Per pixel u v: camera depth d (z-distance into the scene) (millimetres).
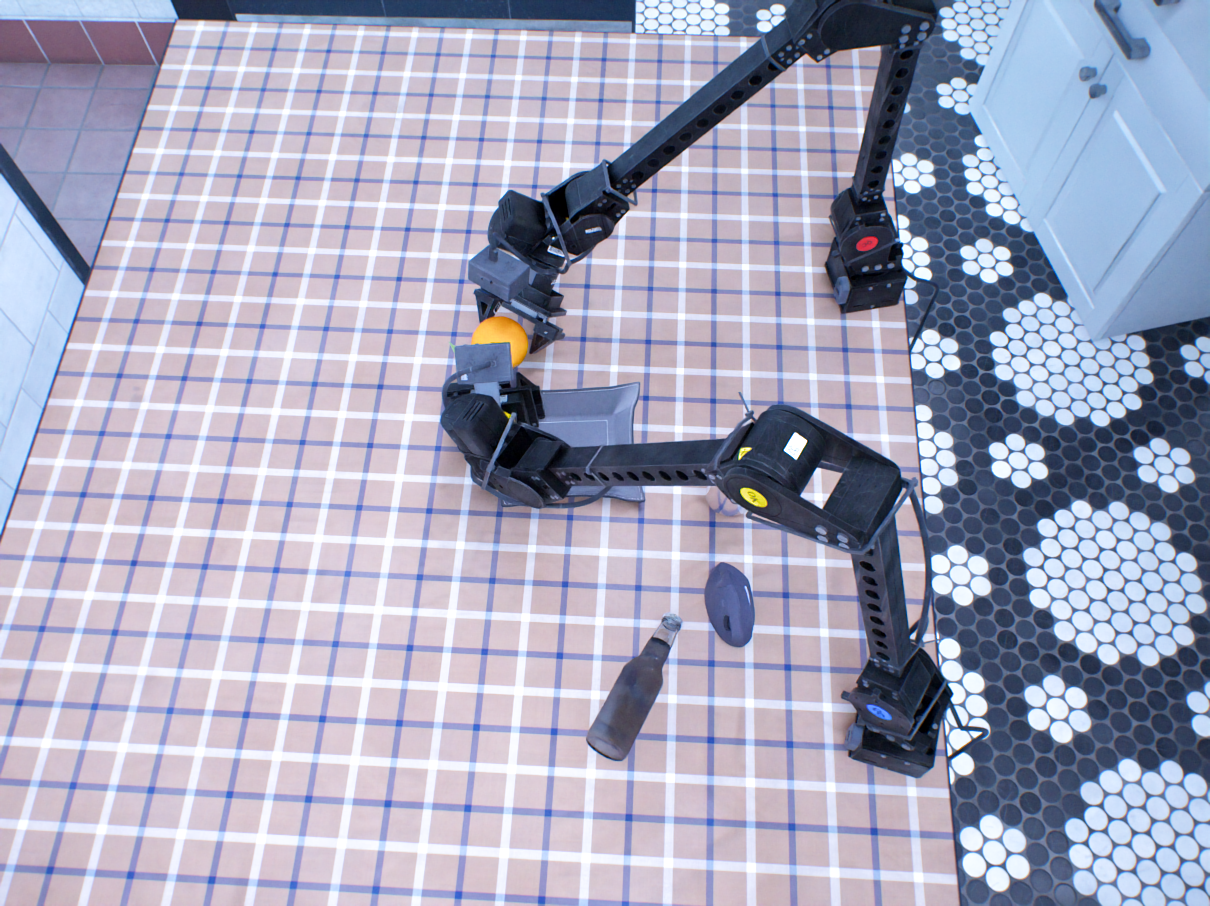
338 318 1595
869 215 1420
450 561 1414
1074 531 2237
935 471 2305
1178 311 2415
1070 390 2394
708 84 1229
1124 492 2276
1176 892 1913
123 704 1331
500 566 1409
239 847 1251
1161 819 1970
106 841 1257
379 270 1635
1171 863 1935
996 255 2569
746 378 1538
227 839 1256
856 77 1809
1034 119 2494
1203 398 2380
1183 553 2211
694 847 1245
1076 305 2482
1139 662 2106
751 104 1783
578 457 1170
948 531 2240
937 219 2622
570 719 1315
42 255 1755
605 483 1146
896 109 1271
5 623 1382
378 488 1464
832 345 1562
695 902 1217
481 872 1235
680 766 1287
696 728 1308
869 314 1586
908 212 2633
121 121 2808
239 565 1415
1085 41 2246
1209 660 2106
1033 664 2107
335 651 1359
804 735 1302
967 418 2364
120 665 1354
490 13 2481
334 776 1287
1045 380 2407
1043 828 1966
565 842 1249
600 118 1773
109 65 2904
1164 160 2080
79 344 1580
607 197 1314
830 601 1381
